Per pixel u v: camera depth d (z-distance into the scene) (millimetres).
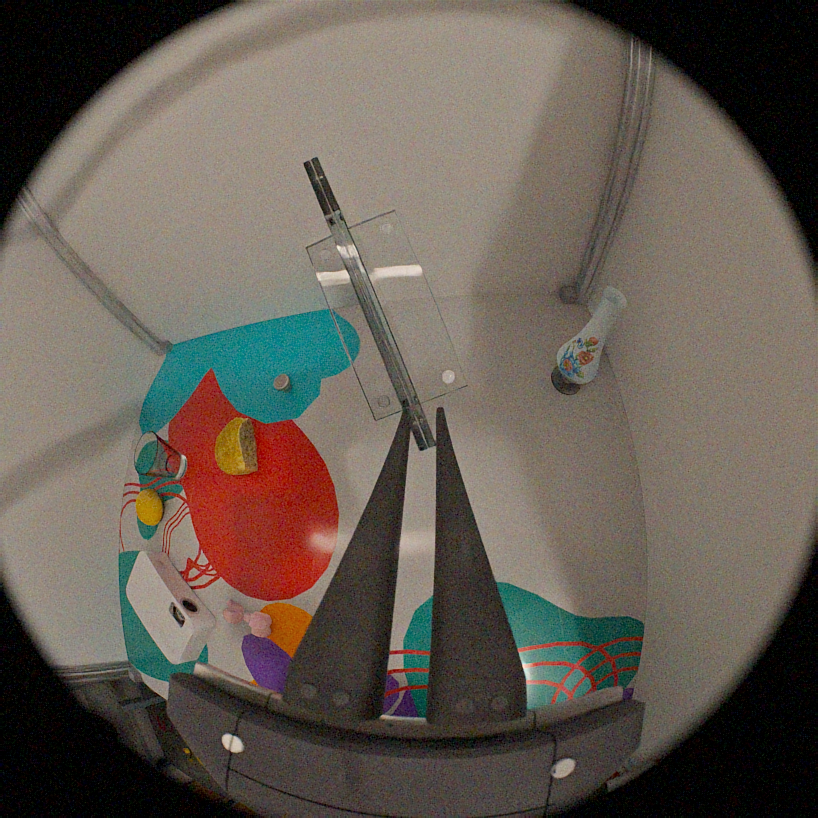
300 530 415
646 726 112
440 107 230
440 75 184
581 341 350
